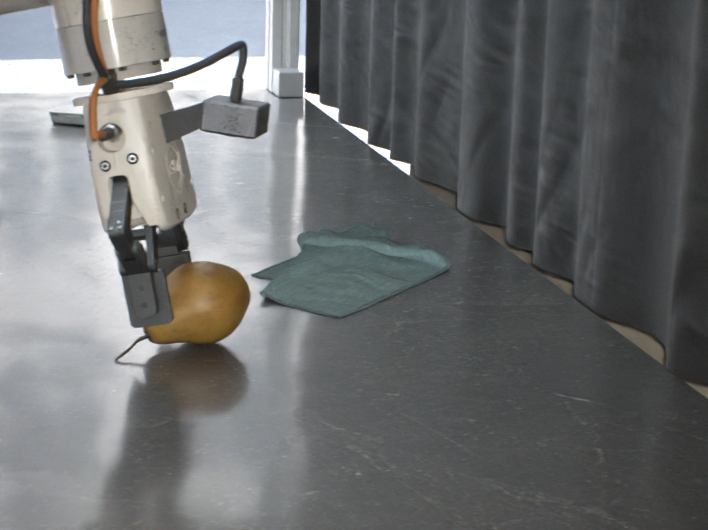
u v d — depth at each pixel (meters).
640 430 1.043
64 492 0.924
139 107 1.114
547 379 1.132
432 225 1.545
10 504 0.906
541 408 1.077
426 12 1.690
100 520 0.889
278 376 1.122
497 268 1.405
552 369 1.153
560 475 0.968
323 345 1.190
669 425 1.053
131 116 1.111
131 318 1.148
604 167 1.262
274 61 2.223
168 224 1.128
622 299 1.264
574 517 0.911
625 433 1.037
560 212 1.377
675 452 1.009
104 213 1.123
